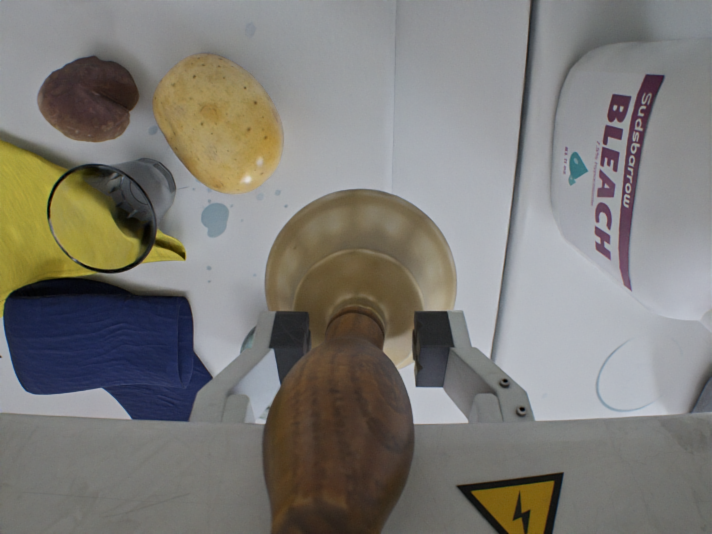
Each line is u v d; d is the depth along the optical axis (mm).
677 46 215
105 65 264
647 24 298
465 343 133
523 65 308
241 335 360
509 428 102
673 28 299
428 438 100
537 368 411
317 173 313
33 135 293
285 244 199
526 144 335
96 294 323
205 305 349
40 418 105
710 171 180
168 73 242
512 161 335
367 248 158
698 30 299
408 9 292
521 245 363
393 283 153
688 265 209
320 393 72
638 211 232
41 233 316
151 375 351
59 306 310
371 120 300
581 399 428
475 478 92
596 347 405
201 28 273
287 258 195
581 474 92
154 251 322
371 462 62
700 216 189
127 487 92
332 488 56
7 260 322
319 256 165
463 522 86
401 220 192
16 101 283
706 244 190
